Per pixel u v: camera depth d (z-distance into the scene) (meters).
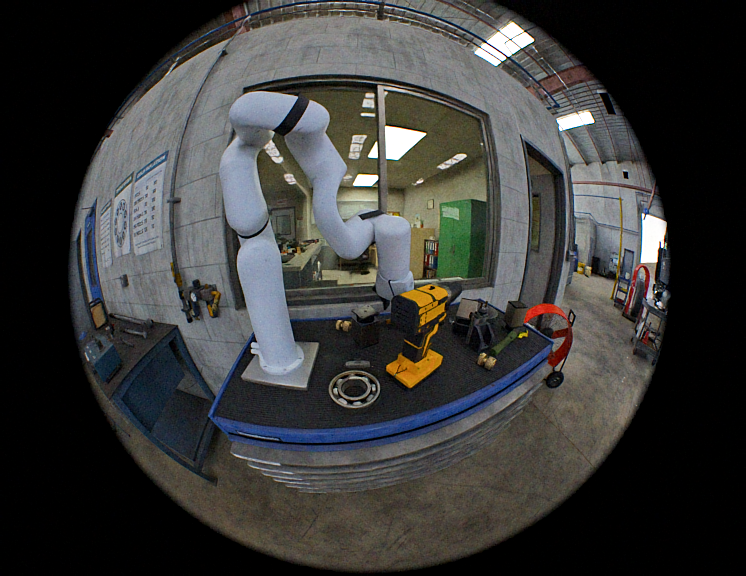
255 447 0.196
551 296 1.266
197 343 0.660
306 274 2.421
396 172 3.931
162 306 0.556
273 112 0.183
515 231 0.867
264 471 0.209
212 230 0.566
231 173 0.234
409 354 0.351
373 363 0.434
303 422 0.249
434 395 0.315
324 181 0.314
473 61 0.480
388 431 0.261
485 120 0.670
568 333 0.922
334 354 0.468
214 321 0.660
